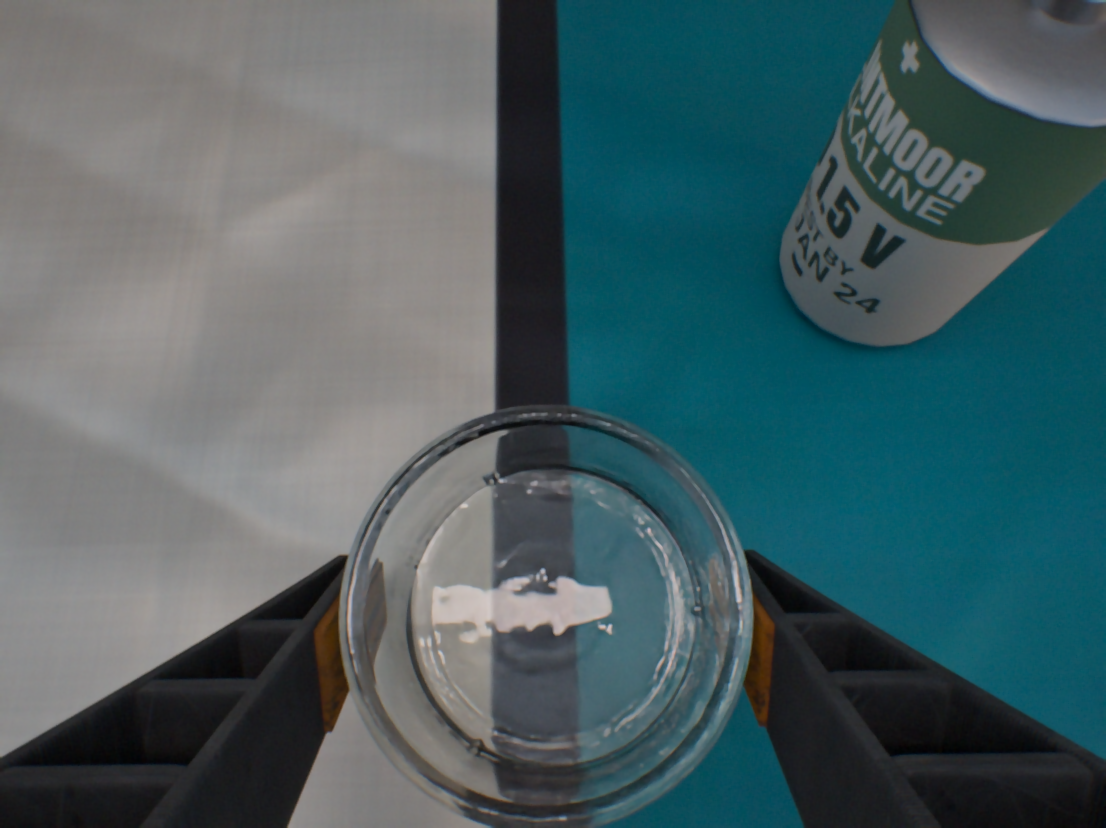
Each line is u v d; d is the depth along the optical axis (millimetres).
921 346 125
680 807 103
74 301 134
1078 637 109
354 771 106
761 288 130
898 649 75
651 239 134
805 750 72
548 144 142
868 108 89
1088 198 134
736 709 107
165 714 69
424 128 144
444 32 152
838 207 102
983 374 123
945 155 81
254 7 156
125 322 132
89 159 145
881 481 118
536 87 146
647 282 131
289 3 156
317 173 142
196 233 138
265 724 68
